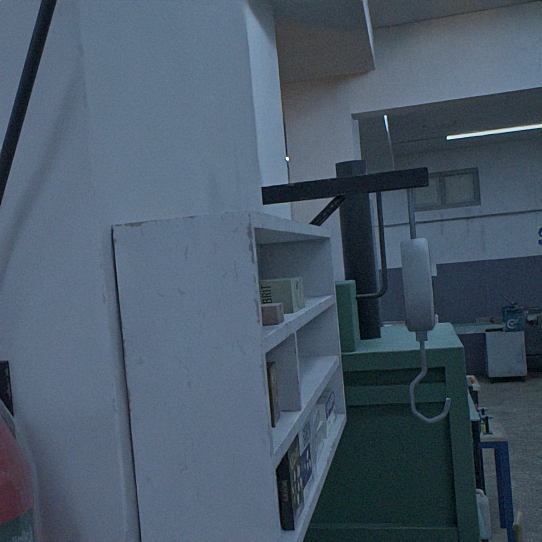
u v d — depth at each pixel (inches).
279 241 59.51
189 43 47.83
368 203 121.91
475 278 494.49
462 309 497.66
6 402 32.91
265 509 31.47
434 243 500.02
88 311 31.82
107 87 33.63
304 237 54.63
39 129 31.96
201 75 50.15
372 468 109.84
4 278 32.78
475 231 492.91
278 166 142.33
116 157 34.02
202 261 31.61
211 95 52.42
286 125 217.89
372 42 199.36
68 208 31.81
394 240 506.63
